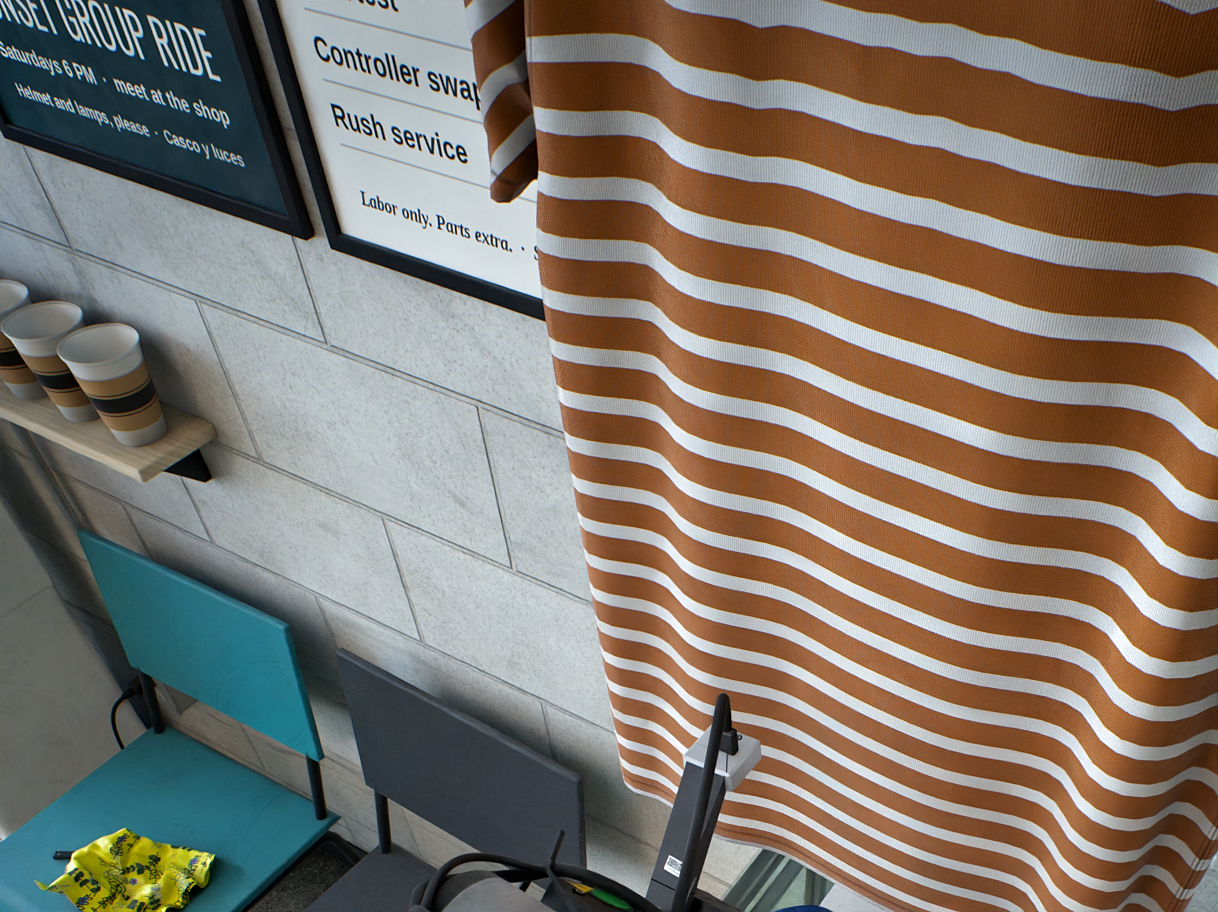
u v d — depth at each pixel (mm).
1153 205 404
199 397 1355
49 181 1210
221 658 1663
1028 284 438
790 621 666
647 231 537
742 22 431
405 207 957
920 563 570
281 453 1345
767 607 667
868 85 421
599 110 500
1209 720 570
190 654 1704
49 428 1373
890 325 485
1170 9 355
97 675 2030
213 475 1470
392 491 1277
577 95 496
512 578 1271
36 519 1897
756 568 646
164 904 1681
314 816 1797
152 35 973
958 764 668
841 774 738
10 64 1100
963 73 400
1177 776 598
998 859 727
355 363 1151
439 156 900
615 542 698
